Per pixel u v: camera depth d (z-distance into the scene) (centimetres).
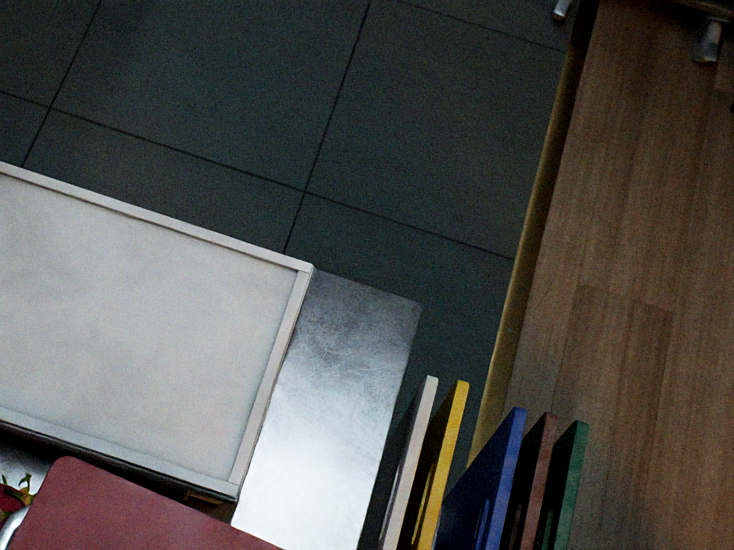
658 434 247.5
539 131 277.9
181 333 142.1
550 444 145.4
